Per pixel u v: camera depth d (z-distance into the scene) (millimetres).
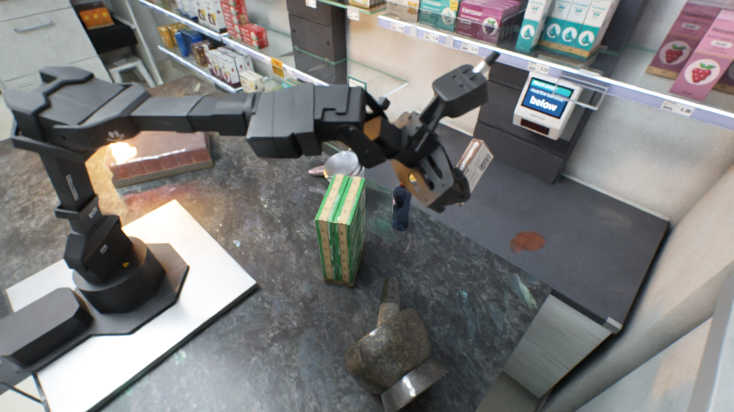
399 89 1474
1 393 1262
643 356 724
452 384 570
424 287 700
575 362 943
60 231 822
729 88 672
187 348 619
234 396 562
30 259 765
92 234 553
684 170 924
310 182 934
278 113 345
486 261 743
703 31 658
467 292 690
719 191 809
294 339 628
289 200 886
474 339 623
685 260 728
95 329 619
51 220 848
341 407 548
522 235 976
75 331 607
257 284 702
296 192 907
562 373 1002
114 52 2896
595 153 1058
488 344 616
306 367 593
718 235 643
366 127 391
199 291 681
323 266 674
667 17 798
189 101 381
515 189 1112
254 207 870
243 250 774
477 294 687
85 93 396
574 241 958
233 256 762
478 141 473
